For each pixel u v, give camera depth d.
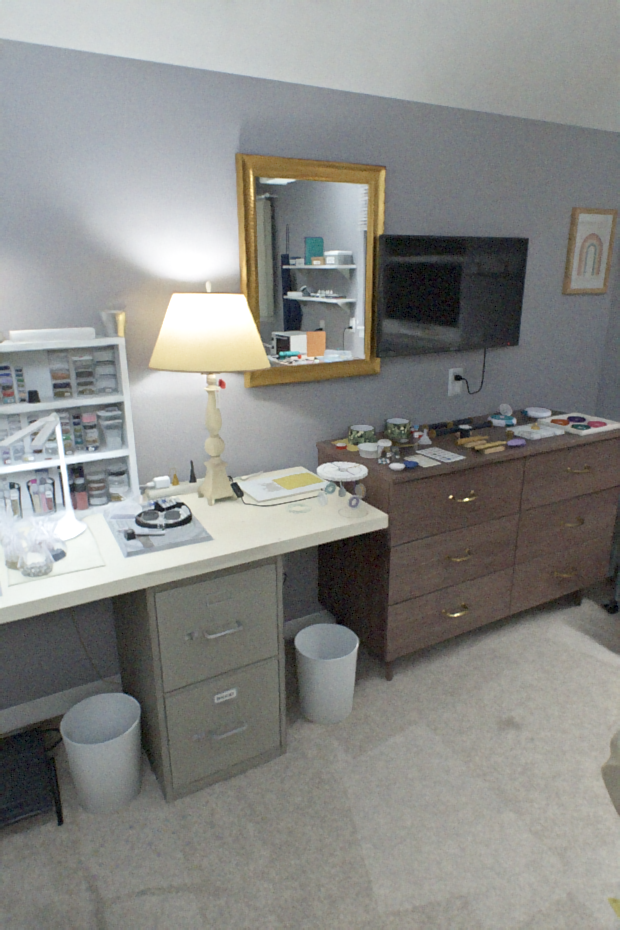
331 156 2.062
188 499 1.976
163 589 1.565
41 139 1.645
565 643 2.491
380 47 1.937
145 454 2.017
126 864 1.580
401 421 2.428
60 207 1.709
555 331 2.822
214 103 1.836
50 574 1.495
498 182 2.436
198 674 1.688
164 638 1.605
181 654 1.644
